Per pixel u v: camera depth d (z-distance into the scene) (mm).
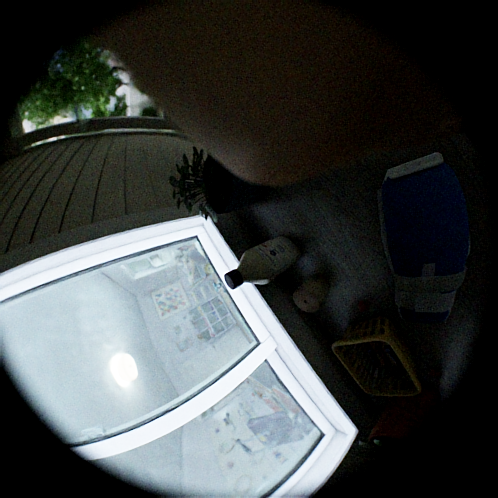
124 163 510
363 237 206
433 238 90
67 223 251
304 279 352
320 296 257
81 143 510
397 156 120
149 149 690
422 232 103
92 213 303
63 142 463
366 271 213
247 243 464
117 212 344
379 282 194
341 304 274
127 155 573
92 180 376
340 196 220
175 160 684
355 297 241
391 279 174
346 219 224
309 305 264
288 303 362
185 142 970
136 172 499
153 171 547
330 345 315
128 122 722
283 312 339
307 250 320
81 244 245
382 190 151
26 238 155
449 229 70
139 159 575
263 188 347
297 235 332
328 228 260
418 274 115
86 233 262
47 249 185
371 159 154
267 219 401
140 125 800
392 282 173
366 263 211
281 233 373
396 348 118
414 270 120
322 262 294
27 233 162
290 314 342
